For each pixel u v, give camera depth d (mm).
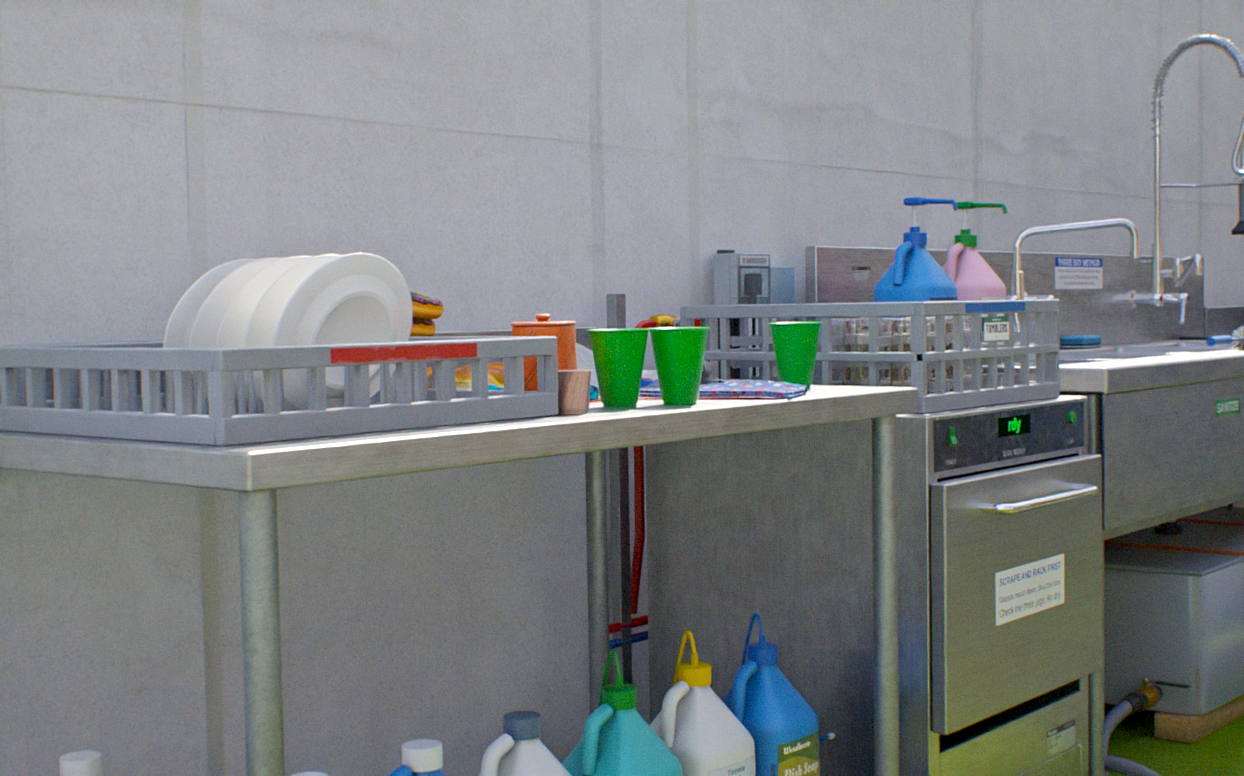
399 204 2734
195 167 2425
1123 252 4976
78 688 2299
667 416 2073
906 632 2648
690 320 2964
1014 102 4404
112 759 2342
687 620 2941
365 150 2672
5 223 2197
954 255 3556
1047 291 4338
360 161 2665
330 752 2642
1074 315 4467
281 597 2558
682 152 3313
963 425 2694
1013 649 2784
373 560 2706
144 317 2363
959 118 4183
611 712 2295
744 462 2840
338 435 1765
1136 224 5045
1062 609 2927
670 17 3274
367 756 2704
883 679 2556
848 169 3784
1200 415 3460
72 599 2288
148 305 2368
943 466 2646
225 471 1603
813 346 2567
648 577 2995
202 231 2436
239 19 2474
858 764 2722
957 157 4179
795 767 2535
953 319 2754
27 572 2233
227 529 2482
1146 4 5071
